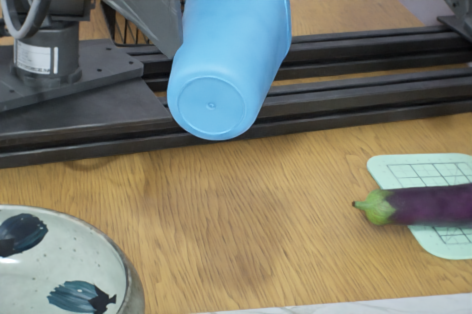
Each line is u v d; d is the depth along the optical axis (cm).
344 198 89.6
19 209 68.2
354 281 78.1
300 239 82.7
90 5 87.7
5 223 69.5
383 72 117.5
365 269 79.8
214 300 73.8
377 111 103.6
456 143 102.5
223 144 96.4
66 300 68.3
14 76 91.9
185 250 79.3
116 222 81.8
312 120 100.1
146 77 104.4
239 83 48.7
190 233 81.6
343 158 96.6
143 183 88.0
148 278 75.3
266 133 98.4
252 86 49.0
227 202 86.7
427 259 82.1
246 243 81.2
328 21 131.2
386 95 102.8
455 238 85.0
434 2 155.6
